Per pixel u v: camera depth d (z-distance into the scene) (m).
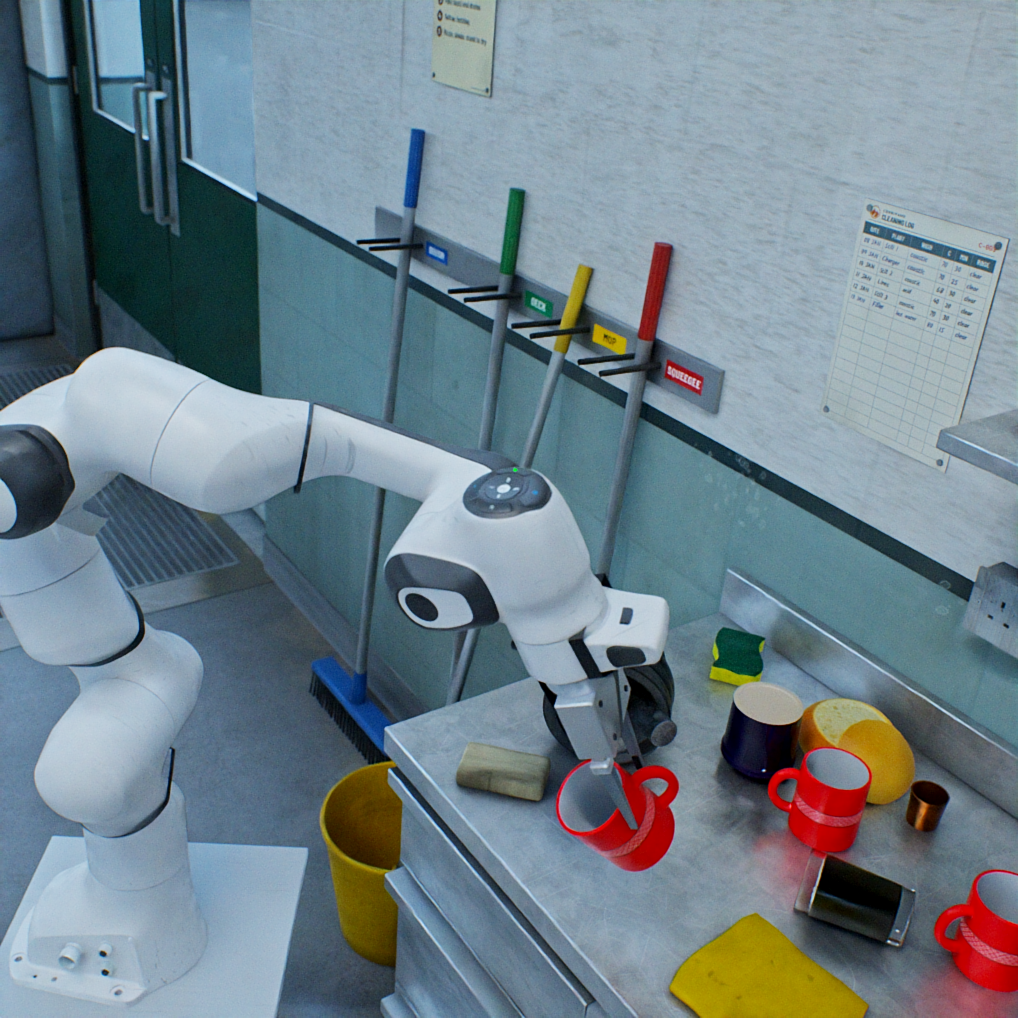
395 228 2.452
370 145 2.497
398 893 1.575
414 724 1.525
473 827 1.363
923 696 1.526
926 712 1.525
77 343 4.996
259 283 3.166
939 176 1.374
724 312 1.716
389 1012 1.700
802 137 1.530
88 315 4.972
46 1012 1.301
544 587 0.921
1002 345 1.351
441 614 0.961
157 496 3.947
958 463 1.434
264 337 3.216
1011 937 1.167
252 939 1.412
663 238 1.792
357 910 2.212
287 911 1.454
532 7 1.942
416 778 1.463
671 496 1.904
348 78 2.516
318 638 3.265
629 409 1.874
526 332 2.153
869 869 1.347
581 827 1.148
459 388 2.396
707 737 1.545
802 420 1.632
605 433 2.016
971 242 1.354
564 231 1.995
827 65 1.474
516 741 1.509
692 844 1.363
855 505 1.584
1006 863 1.372
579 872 1.311
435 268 2.350
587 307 1.965
